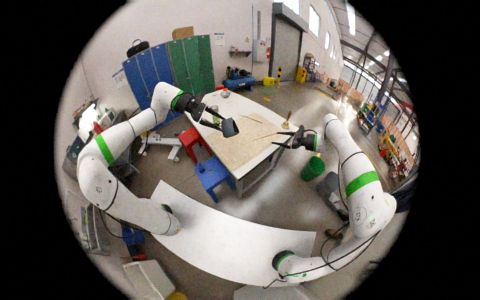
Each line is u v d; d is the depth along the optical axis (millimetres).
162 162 1485
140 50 716
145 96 1346
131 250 430
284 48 2814
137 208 180
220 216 555
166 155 1575
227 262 364
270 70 3370
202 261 357
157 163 1471
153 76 1217
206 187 809
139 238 600
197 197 1164
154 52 903
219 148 683
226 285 456
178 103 382
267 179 1298
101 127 773
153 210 256
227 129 515
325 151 431
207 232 487
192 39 1104
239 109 988
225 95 1111
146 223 199
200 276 517
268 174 1342
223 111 974
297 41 2770
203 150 1623
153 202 411
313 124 2031
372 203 68
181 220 521
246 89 3231
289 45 2793
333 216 835
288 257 293
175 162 1486
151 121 369
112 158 191
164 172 1371
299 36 2551
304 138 525
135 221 162
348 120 2359
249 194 1187
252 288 355
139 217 177
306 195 1107
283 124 797
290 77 4391
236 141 717
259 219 992
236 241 455
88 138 413
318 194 1085
